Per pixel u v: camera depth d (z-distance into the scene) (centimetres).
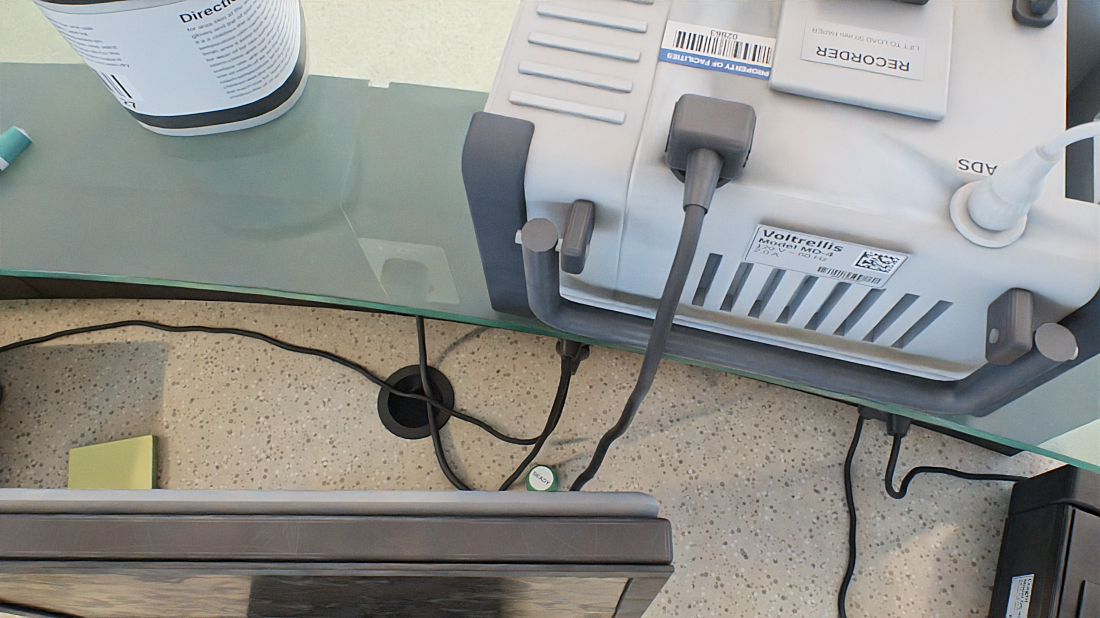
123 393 80.4
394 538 39.0
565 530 39.1
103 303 84.1
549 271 36.3
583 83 35.4
